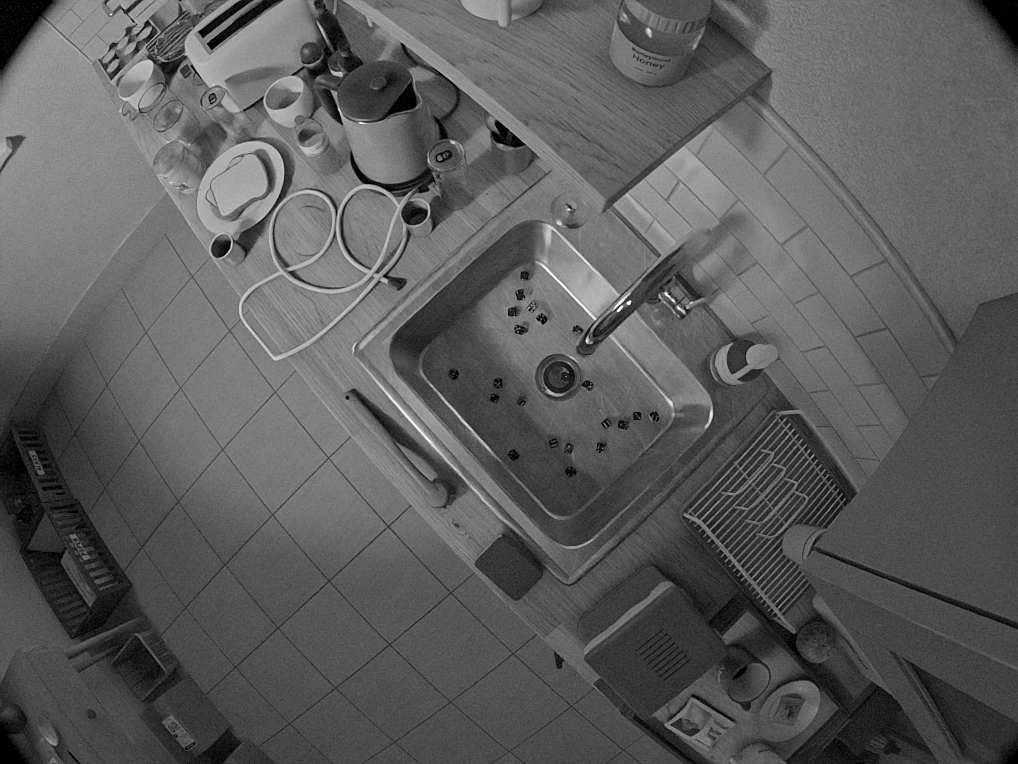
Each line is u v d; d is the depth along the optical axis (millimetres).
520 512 879
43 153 1024
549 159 406
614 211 908
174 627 1753
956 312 406
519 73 394
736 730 851
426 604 1766
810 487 861
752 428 889
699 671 706
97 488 1780
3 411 1566
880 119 336
